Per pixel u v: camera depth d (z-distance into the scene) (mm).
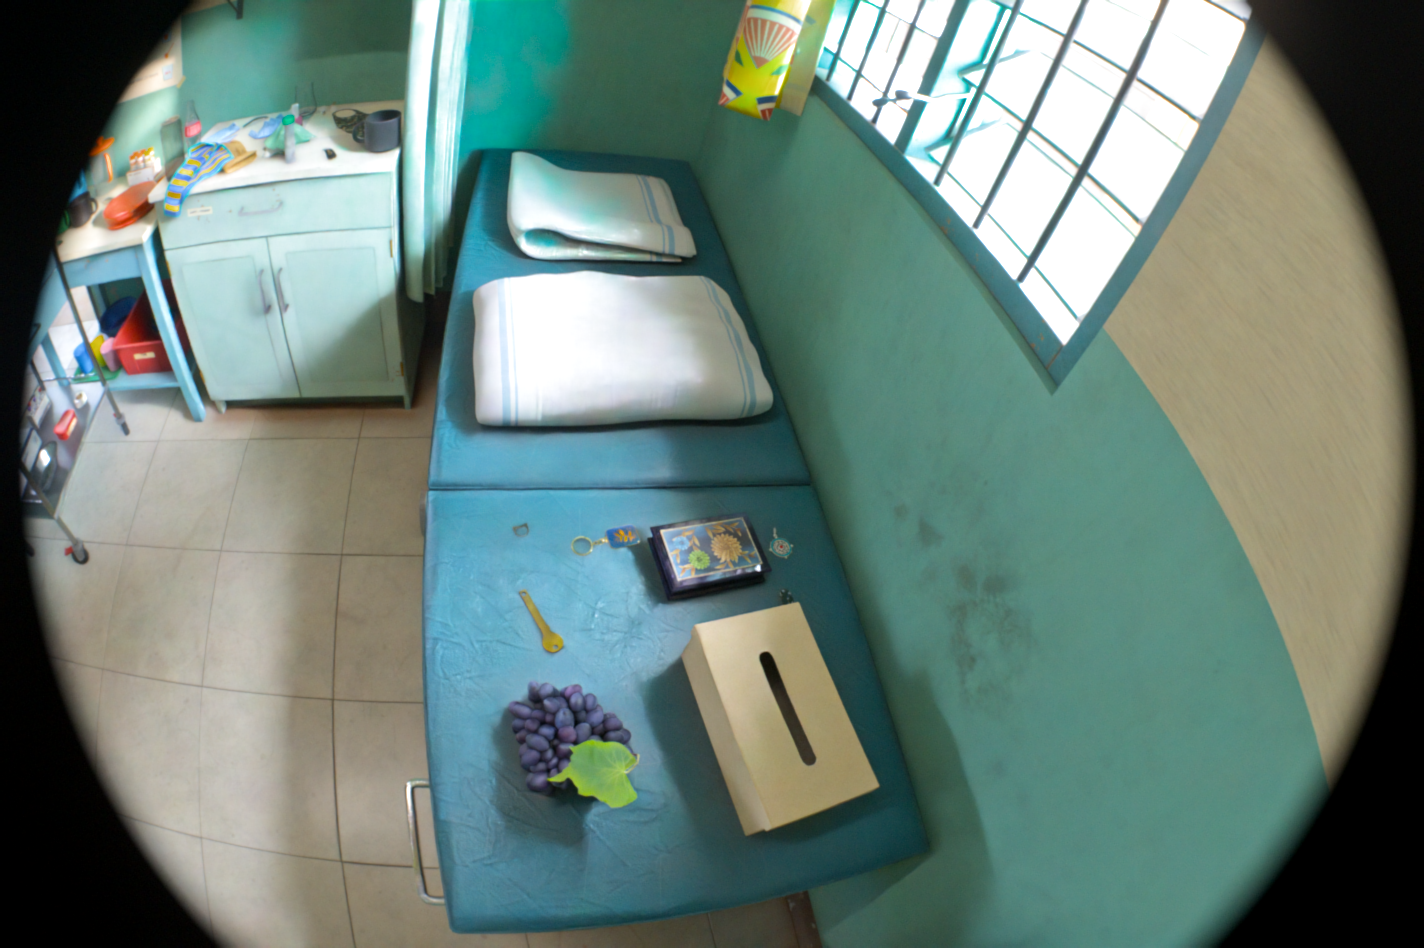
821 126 1062
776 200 1268
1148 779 433
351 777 1106
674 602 860
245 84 1148
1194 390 427
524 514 882
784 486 1045
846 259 1009
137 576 1154
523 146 1645
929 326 808
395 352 1593
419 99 1097
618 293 1101
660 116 1671
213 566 1280
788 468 1068
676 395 1011
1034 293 666
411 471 1668
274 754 1061
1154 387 472
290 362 1502
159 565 1206
